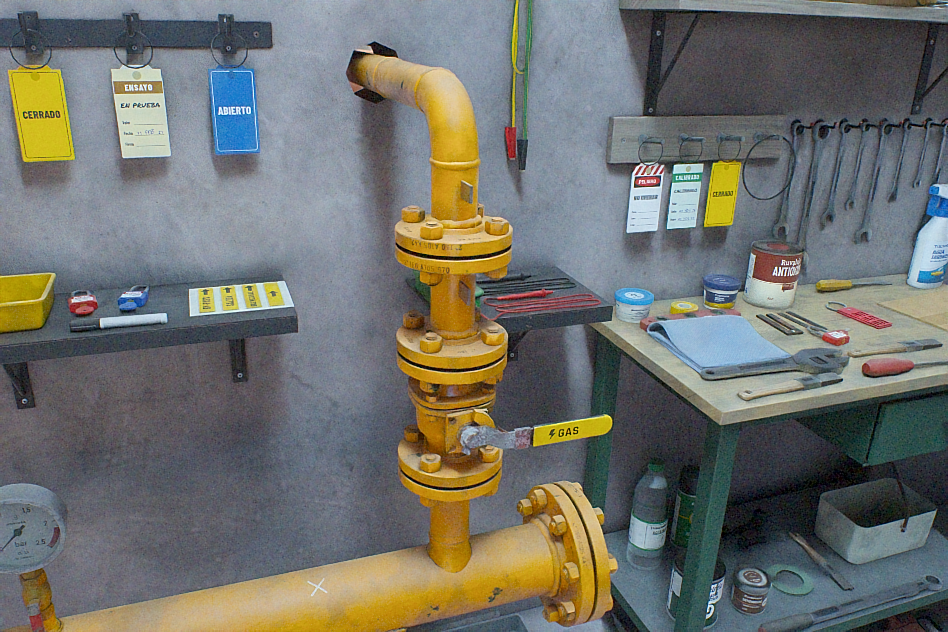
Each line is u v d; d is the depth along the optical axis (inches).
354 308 57.09
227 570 61.44
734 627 62.39
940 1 63.16
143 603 41.32
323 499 62.13
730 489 78.46
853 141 67.68
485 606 46.17
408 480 42.01
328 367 58.09
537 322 51.85
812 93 64.31
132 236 49.90
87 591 57.87
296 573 43.87
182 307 47.78
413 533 66.51
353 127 52.29
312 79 50.26
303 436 59.46
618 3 55.59
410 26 51.18
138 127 46.47
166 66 47.02
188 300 48.96
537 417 66.59
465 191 36.24
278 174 51.70
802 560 70.47
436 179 37.03
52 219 47.89
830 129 65.48
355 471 62.22
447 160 36.38
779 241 66.34
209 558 60.48
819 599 65.65
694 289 67.47
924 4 57.56
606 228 62.11
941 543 73.17
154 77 45.80
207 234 51.51
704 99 60.93
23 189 46.72
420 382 39.37
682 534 71.12
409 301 58.43
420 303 58.81
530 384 65.07
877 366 52.17
